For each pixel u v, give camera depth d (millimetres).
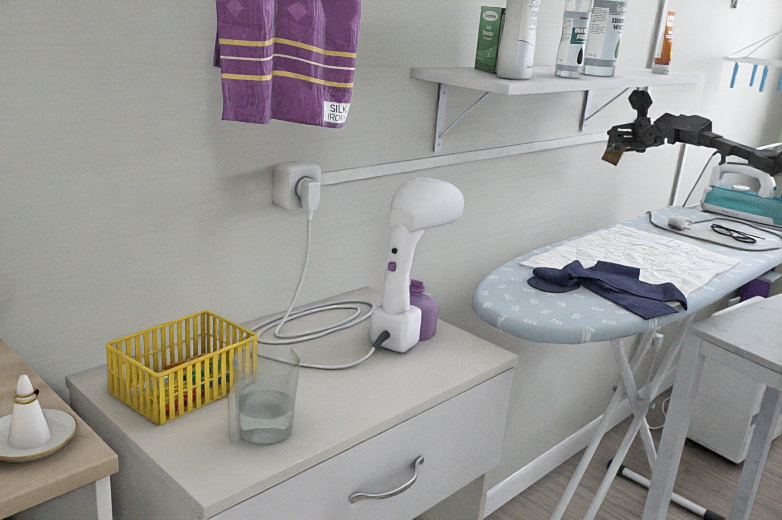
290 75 871
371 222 1464
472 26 1508
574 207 2037
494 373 1218
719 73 2479
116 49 999
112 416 993
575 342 1291
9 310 1000
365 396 1093
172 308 1187
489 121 1644
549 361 2204
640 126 1813
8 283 988
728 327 1497
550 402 2292
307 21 850
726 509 2299
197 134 1127
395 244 1181
